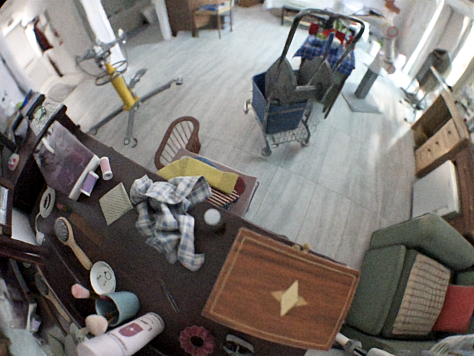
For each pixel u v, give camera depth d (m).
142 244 0.362
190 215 0.388
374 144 1.366
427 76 1.148
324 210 1.152
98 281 0.317
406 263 0.592
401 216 1.113
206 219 0.284
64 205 0.357
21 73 0.525
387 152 1.338
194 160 0.684
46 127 0.388
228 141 1.355
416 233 0.585
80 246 0.351
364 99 1.584
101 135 1.431
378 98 1.635
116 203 0.395
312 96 0.861
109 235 0.367
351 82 1.712
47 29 0.853
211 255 0.357
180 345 0.278
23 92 0.669
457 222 0.572
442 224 0.466
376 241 0.912
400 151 1.349
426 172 1.124
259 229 0.376
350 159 1.300
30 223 0.362
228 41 2.026
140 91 1.643
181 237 0.321
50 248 0.307
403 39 2.130
